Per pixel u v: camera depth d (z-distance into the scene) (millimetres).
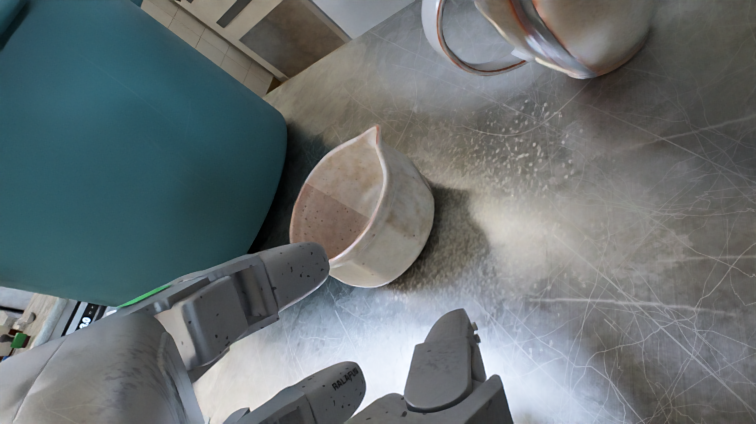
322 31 2631
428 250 265
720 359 146
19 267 332
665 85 201
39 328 1505
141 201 342
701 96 188
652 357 160
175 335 112
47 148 294
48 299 1649
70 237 327
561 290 195
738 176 165
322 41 2714
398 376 240
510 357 198
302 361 306
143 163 337
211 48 2947
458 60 199
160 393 68
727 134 174
